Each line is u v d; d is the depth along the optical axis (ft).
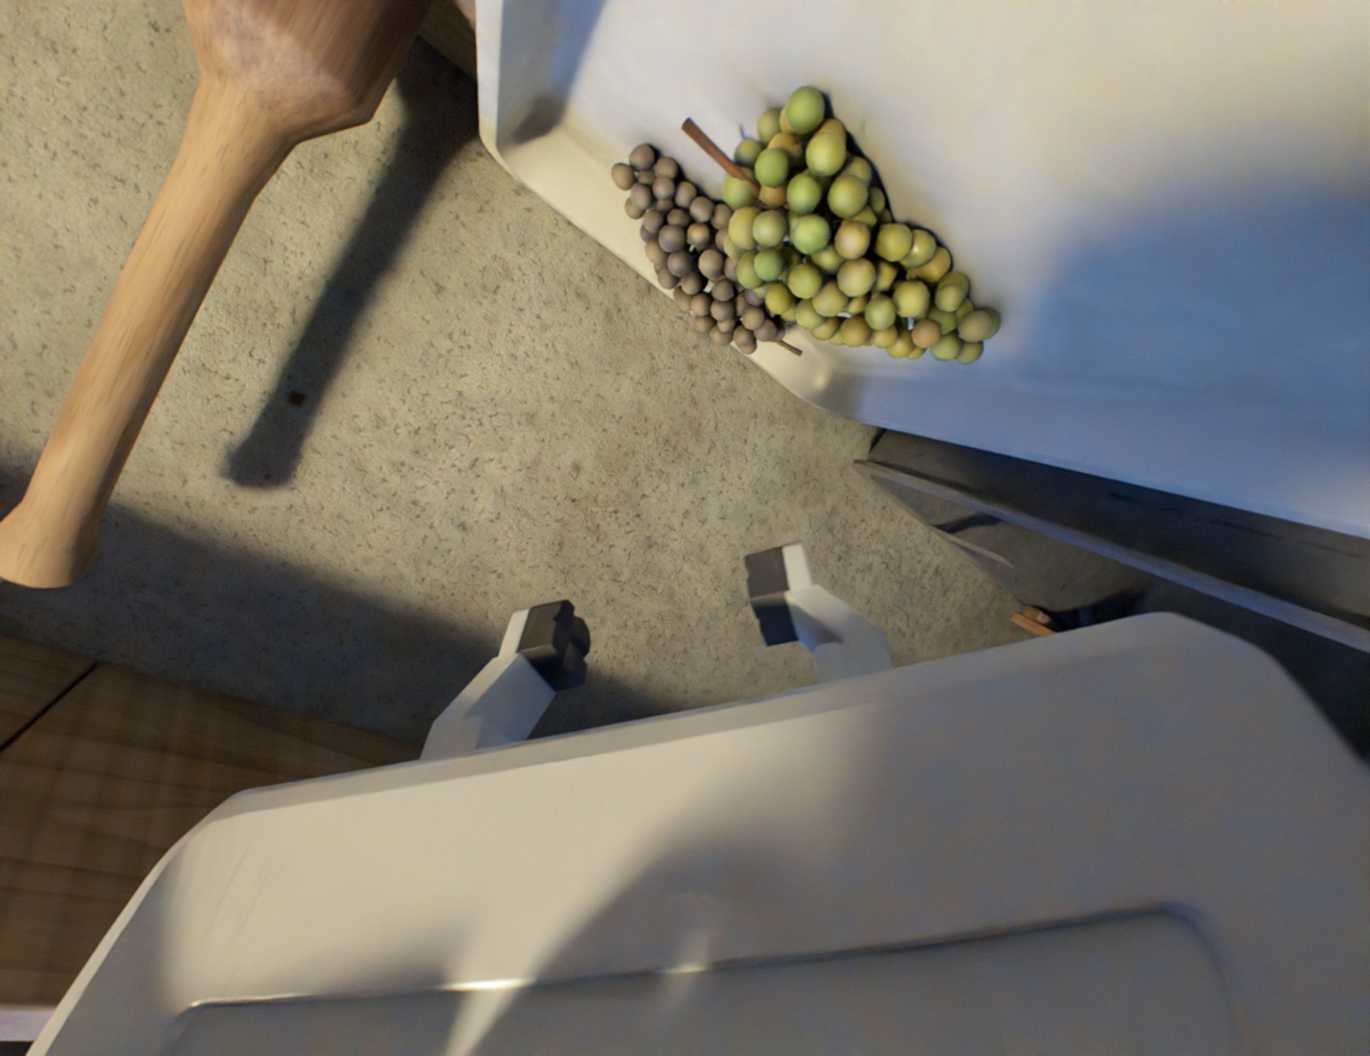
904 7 0.458
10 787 0.881
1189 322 0.603
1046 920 0.193
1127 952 0.185
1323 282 0.462
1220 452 0.681
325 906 0.280
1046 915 0.194
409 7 0.791
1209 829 0.196
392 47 0.805
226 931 0.286
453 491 1.403
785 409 1.691
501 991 0.235
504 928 0.247
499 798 0.299
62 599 1.150
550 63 0.844
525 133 1.040
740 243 0.684
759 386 1.632
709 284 1.305
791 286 0.688
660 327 1.465
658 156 0.956
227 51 0.702
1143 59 0.389
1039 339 0.815
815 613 0.365
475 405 1.356
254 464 1.214
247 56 0.706
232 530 1.239
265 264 1.103
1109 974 0.182
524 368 1.371
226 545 1.244
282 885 0.297
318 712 1.453
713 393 1.585
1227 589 0.772
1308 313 0.499
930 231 0.730
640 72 0.755
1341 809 0.187
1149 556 0.875
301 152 1.064
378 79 0.817
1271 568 0.762
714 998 0.212
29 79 0.883
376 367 1.246
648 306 1.435
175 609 1.244
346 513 1.323
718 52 0.636
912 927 0.204
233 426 1.175
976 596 2.343
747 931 0.219
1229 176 0.430
